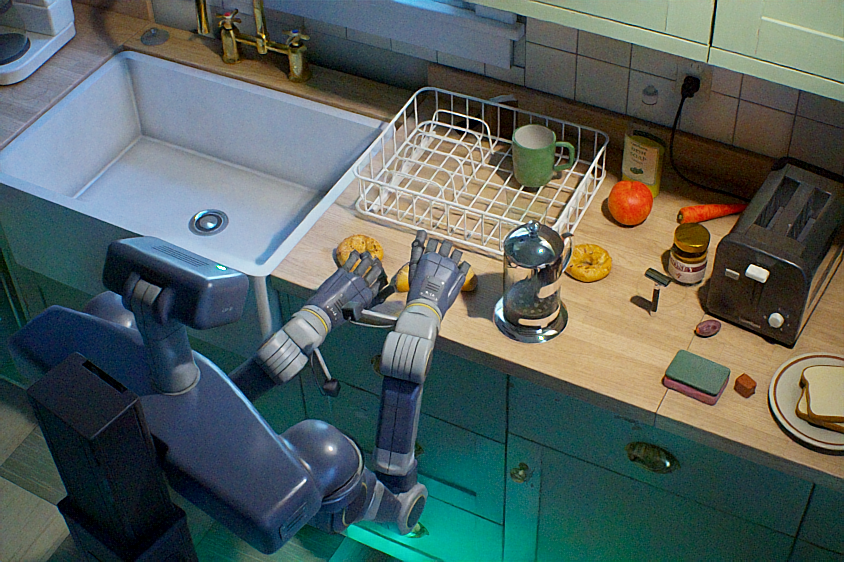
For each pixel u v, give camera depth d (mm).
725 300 2030
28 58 2665
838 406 1876
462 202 2314
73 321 1723
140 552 1604
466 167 2391
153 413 1594
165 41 2768
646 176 2269
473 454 2290
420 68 2565
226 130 2740
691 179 2350
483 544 2468
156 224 2659
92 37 2799
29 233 2499
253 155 2750
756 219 1985
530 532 2356
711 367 1950
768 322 2002
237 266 2215
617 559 2291
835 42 1695
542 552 2398
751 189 2324
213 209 2687
